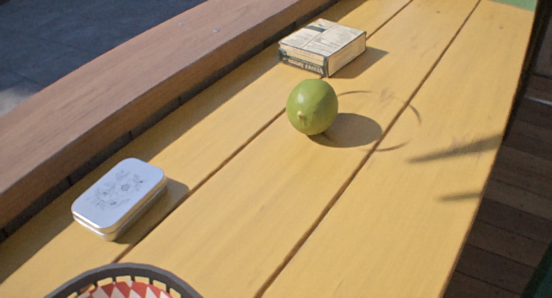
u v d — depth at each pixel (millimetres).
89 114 477
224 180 454
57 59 3065
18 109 500
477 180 434
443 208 407
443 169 451
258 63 661
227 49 615
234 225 403
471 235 1569
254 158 480
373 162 466
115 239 390
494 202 1696
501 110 536
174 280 302
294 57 629
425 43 701
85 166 482
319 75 622
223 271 362
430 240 377
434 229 386
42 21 3887
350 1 872
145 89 514
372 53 674
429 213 403
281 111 554
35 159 414
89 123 462
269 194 435
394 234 385
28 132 456
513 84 589
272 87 601
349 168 460
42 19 3941
